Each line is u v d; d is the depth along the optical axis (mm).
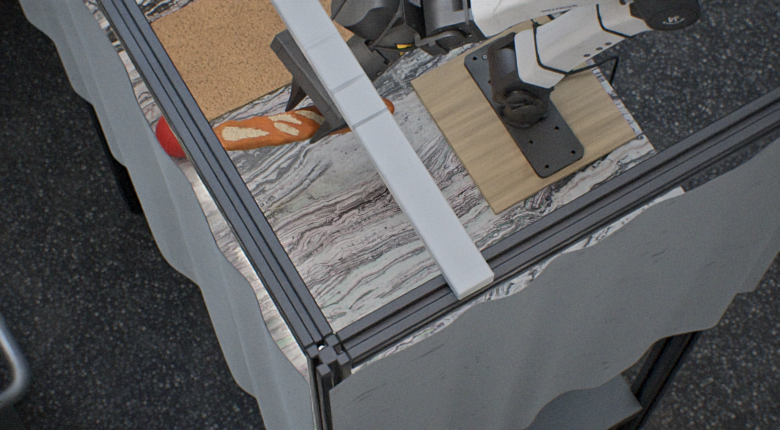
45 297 3020
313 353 1456
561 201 2205
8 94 3159
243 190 1508
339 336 1461
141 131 1750
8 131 3132
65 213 3076
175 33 2285
